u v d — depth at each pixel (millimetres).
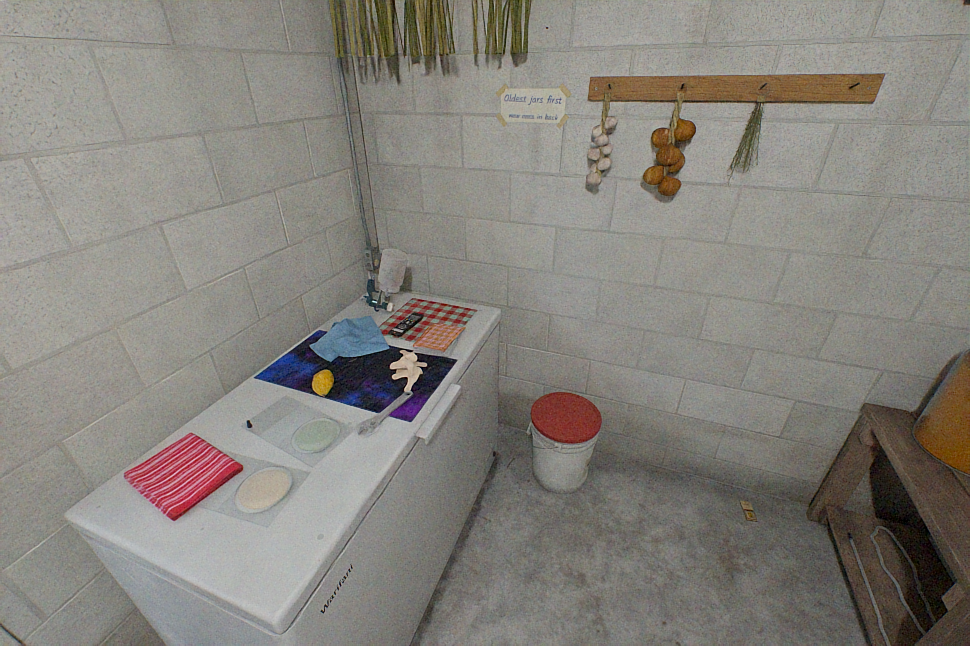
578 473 1914
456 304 1792
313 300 1732
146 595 1019
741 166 1403
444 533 1570
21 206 876
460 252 1944
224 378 1401
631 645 1453
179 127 1138
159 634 1190
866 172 1296
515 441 2266
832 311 1508
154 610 1065
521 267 1871
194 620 960
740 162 1327
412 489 1226
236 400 1275
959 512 1190
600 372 1973
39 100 875
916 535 1658
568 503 1935
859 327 1499
